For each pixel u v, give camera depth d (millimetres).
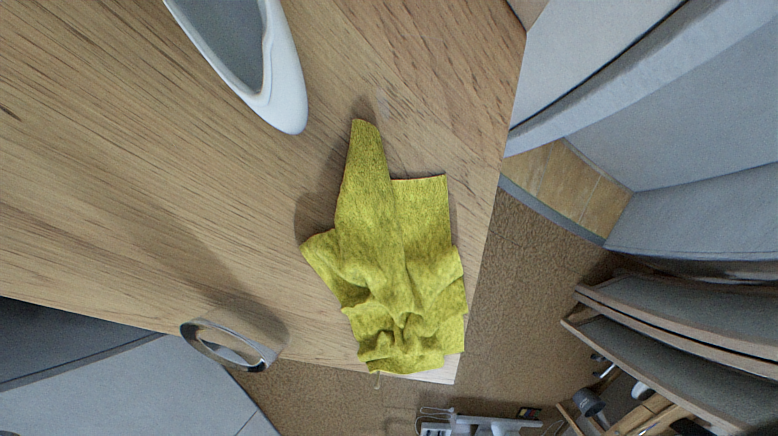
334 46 242
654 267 1323
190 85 250
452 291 377
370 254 299
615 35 266
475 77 264
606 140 806
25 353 757
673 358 997
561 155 909
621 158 864
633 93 283
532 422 2191
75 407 757
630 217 1061
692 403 816
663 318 877
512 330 1380
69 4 237
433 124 271
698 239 851
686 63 246
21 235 308
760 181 773
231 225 298
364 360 404
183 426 956
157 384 893
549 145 883
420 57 251
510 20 255
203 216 294
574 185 975
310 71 247
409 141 274
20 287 335
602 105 310
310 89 251
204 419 1022
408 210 303
